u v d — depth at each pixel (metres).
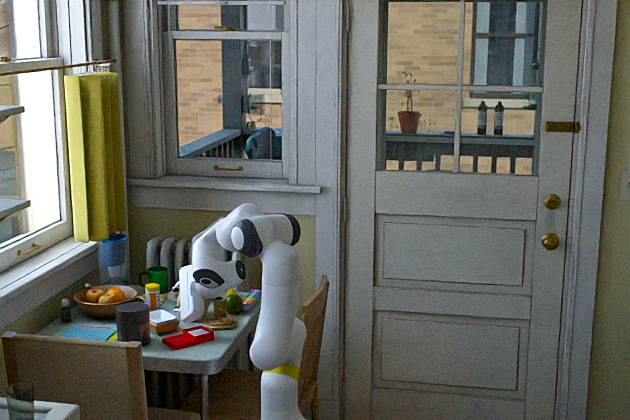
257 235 2.500
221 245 2.708
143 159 3.739
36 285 3.086
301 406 3.159
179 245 3.629
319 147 3.577
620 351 3.531
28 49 3.469
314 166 3.598
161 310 3.148
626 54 3.291
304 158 3.599
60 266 3.191
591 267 3.463
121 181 3.483
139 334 2.917
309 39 3.493
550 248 3.445
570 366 3.564
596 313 3.518
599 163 3.374
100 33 3.508
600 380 3.572
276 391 2.565
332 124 3.547
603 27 3.268
